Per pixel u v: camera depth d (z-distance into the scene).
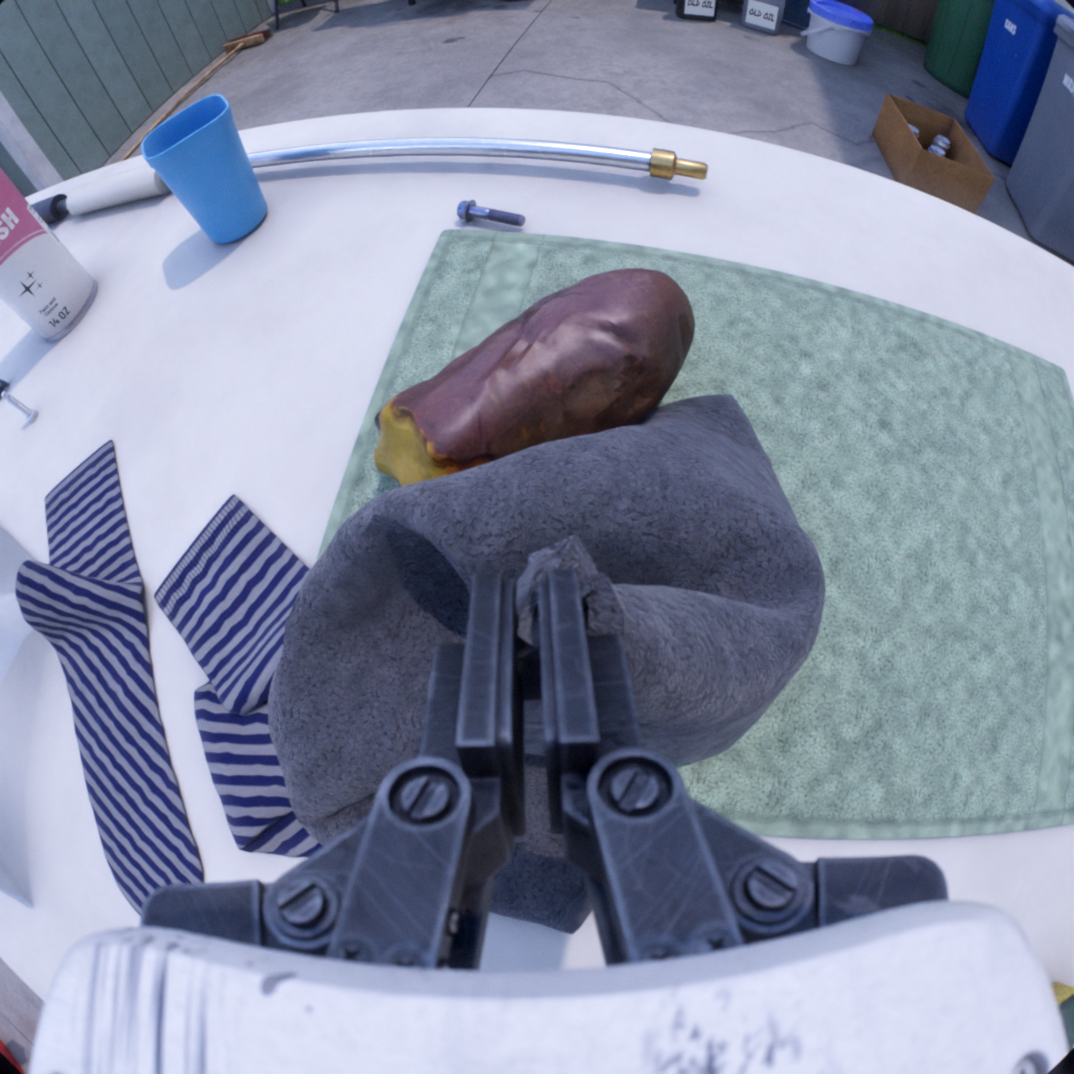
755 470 0.206
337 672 0.194
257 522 0.250
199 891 0.056
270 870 0.199
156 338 0.306
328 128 0.375
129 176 0.350
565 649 0.082
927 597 0.214
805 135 1.426
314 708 0.184
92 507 0.264
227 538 0.248
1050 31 0.722
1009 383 0.248
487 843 0.068
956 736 0.192
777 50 1.694
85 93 1.488
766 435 0.246
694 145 0.331
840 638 0.213
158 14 1.591
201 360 0.293
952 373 0.252
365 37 1.932
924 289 0.278
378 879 0.054
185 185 0.263
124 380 0.297
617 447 0.181
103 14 1.272
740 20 1.830
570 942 0.184
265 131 0.389
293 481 0.259
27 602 0.208
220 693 0.211
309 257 0.314
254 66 1.985
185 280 0.323
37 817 0.205
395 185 0.333
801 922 0.052
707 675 0.125
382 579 0.195
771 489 0.199
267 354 0.289
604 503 0.168
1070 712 0.185
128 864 0.196
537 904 0.177
